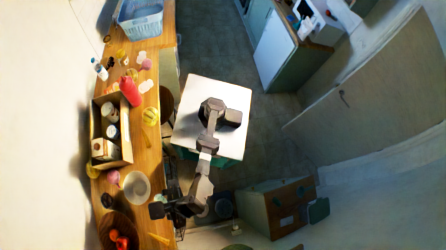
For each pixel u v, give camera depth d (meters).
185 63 2.033
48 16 0.296
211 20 2.358
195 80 1.102
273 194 0.884
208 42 2.196
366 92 0.807
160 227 0.685
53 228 0.298
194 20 2.308
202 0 2.515
